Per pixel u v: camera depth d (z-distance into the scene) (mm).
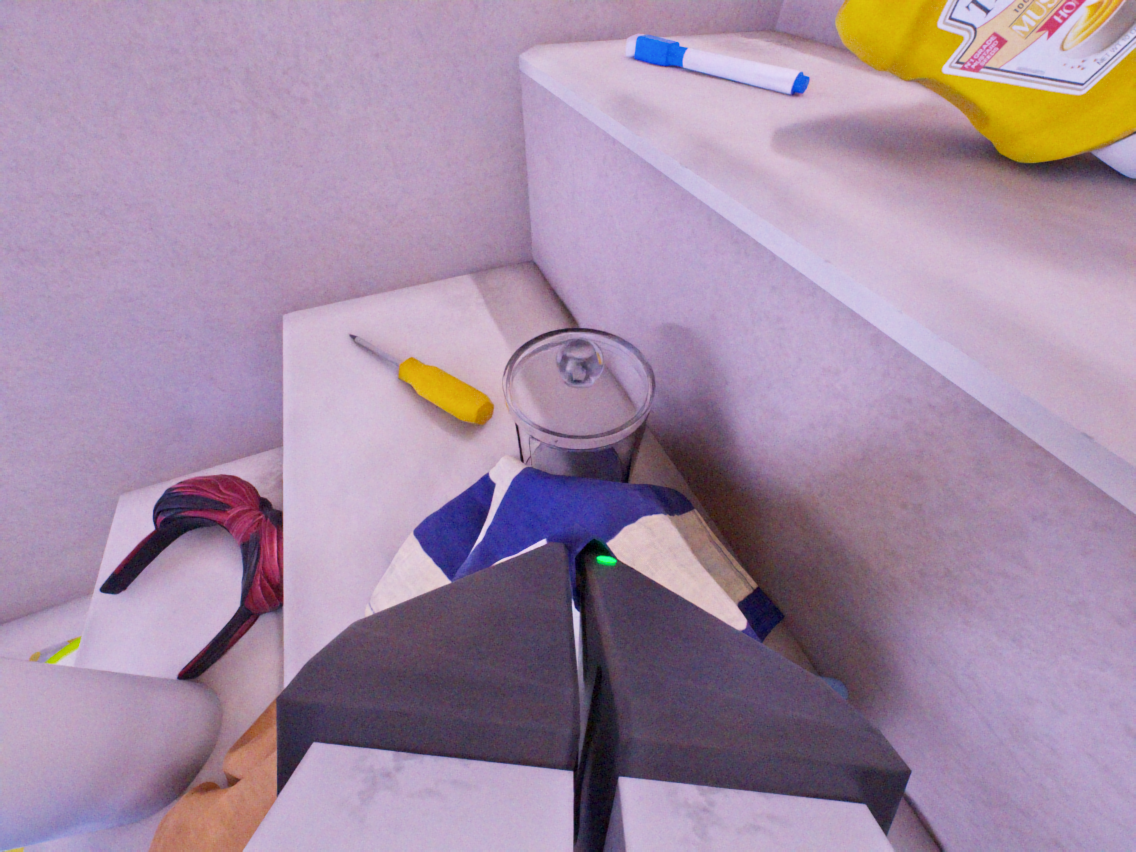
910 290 123
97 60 241
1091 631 105
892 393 134
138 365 373
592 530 172
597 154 259
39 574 501
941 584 139
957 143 195
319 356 347
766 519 216
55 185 271
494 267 449
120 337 351
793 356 166
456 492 269
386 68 295
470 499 240
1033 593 115
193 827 259
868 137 197
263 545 361
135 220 300
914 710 166
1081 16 140
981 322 112
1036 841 136
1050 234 139
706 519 267
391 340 361
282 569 357
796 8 363
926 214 147
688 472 280
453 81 317
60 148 260
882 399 137
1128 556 95
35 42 228
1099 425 94
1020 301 114
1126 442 91
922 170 173
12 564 474
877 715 186
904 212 147
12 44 226
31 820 218
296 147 307
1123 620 99
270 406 461
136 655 359
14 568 479
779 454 192
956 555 131
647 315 264
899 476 140
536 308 395
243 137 291
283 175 316
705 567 223
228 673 352
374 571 236
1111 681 105
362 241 374
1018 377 104
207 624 376
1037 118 158
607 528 171
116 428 407
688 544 217
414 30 287
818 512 180
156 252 319
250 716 334
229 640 353
